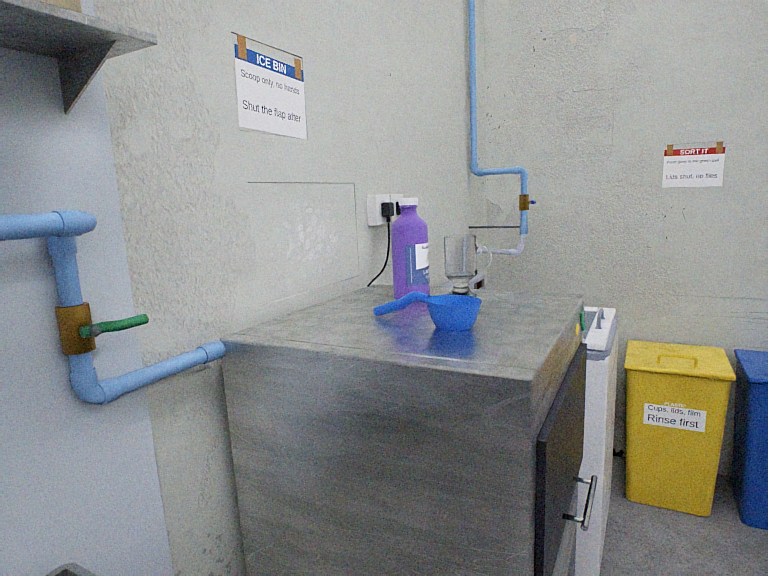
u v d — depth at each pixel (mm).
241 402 879
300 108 1094
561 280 2264
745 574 1549
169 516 834
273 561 918
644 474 1900
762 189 1854
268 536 912
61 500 662
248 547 945
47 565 648
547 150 2190
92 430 697
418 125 1644
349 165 1282
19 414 612
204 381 890
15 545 613
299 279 1123
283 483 867
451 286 1765
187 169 835
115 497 732
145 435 773
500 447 659
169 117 799
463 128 2031
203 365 886
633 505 1925
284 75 1041
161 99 784
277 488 876
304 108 1106
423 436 713
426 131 1704
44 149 624
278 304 1060
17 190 599
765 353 1884
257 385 852
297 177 1096
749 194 1876
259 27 969
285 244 1074
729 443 2061
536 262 2302
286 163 1061
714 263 1971
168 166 802
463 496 700
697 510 1837
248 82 950
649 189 2032
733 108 1850
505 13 2166
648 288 2101
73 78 622
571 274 2239
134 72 740
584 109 2092
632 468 1917
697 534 1743
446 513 718
